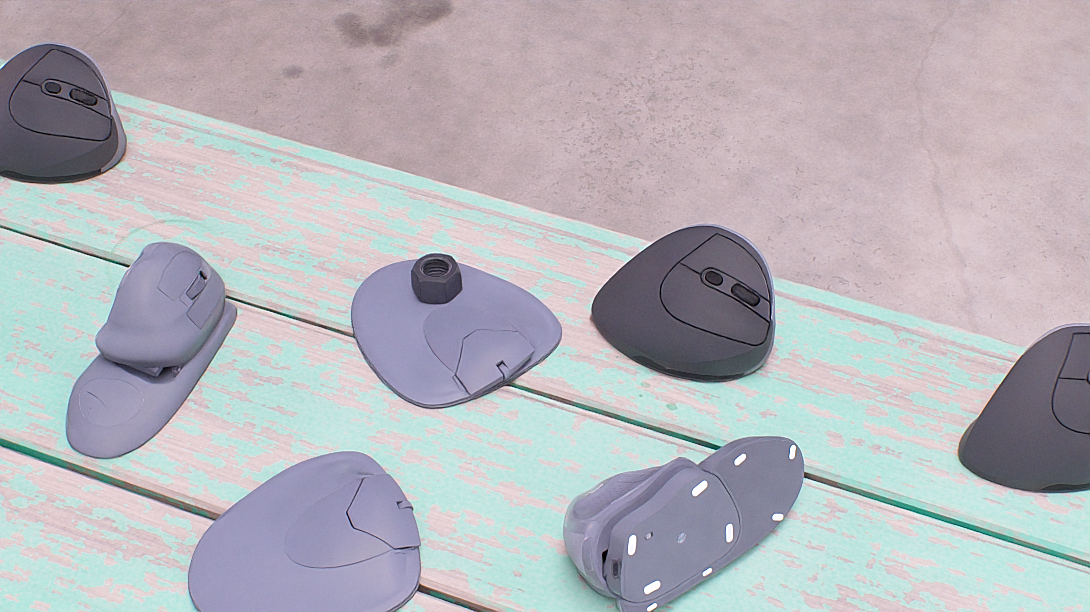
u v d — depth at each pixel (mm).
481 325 1023
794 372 1024
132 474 960
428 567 918
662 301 1007
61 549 922
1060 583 917
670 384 1016
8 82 1127
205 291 1010
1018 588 914
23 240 1095
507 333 1017
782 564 923
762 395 1011
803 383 1018
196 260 1010
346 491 930
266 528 924
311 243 1098
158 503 946
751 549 930
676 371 1014
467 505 948
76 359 1022
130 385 987
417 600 902
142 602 899
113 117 1125
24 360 1021
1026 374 953
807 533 938
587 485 960
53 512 940
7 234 1099
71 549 922
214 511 945
